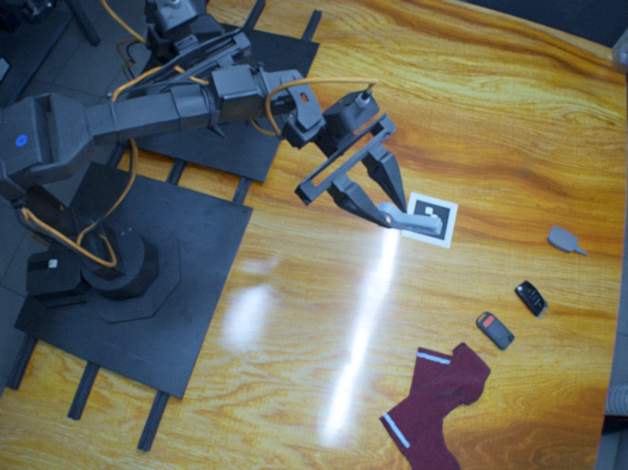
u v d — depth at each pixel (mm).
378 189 909
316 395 778
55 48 1972
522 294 817
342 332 815
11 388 760
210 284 820
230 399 777
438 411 758
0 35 1733
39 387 781
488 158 931
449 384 757
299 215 891
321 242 872
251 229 883
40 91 1885
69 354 802
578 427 748
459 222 883
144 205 874
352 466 737
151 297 803
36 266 777
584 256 857
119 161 933
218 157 907
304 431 758
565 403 763
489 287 839
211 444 751
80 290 785
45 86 1894
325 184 522
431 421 752
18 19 1725
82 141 434
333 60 1020
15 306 1555
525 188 907
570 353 794
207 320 798
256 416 767
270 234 879
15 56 1684
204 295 813
